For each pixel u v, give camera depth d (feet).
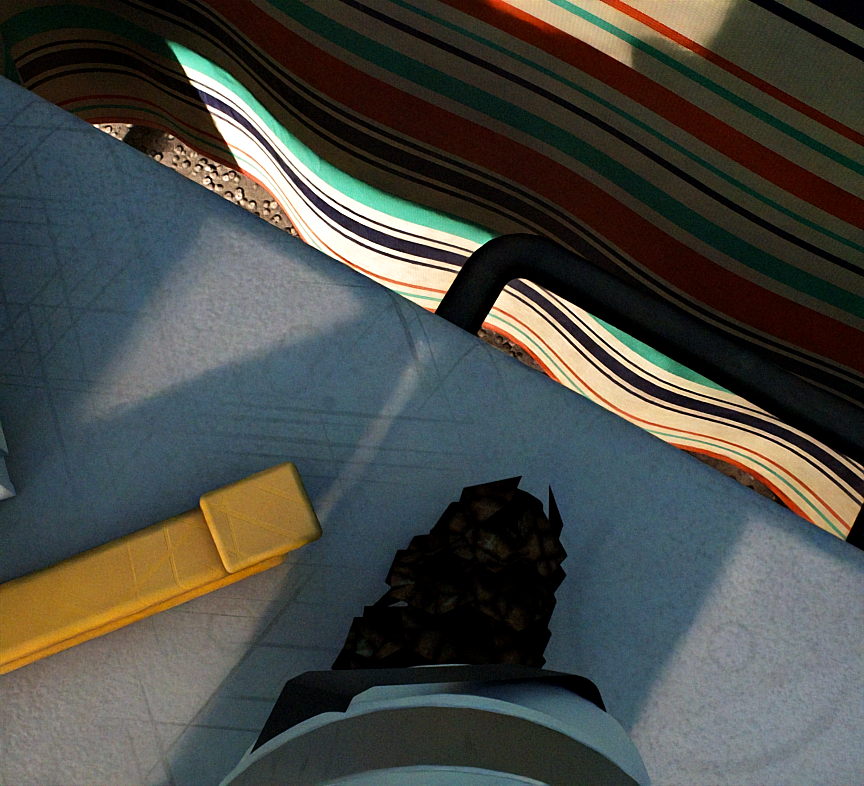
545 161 1.554
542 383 1.091
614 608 1.043
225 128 2.193
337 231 2.112
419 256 2.069
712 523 1.069
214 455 1.048
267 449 1.054
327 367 1.077
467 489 0.979
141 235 1.093
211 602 1.016
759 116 1.196
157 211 1.100
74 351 1.061
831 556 1.071
